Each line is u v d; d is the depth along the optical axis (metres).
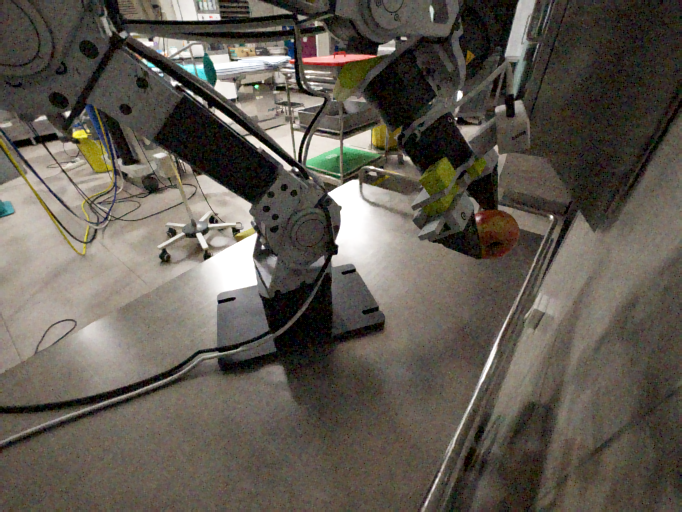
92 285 1.752
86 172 3.214
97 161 3.112
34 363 0.357
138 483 0.259
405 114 0.295
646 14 0.421
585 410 0.270
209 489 0.255
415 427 0.292
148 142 2.453
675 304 0.203
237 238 1.575
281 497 0.250
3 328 1.504
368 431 0.290
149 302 0.435
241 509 0.244
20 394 0.326
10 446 0.284
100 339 0.384
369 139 3.947
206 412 0.308
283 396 0.320
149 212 2.457
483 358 0.351
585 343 0.362
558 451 0.288
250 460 0.272
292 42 6.363
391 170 3.074
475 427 0.291
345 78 0.284
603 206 0.607
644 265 0.290
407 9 0.231
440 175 0.275
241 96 4.277
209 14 5.118
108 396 0.323
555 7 0.473
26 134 3.954
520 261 0.494
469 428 0.245
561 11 0.471
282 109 5.259
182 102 0.200
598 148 0.525
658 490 0.142
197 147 0.218
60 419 0.299
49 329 1.494
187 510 0.244
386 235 0.564
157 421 0.301
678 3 0.399
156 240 2.122
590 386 0.285
